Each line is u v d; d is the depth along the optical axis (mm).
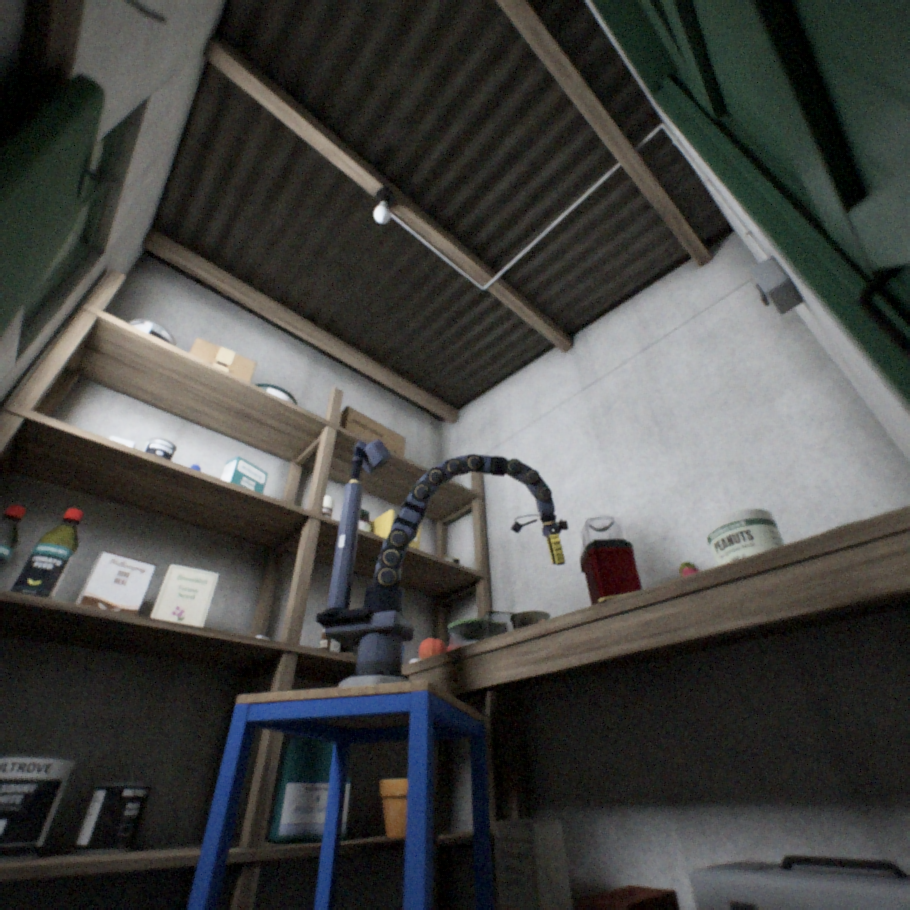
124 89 842
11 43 487
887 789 868
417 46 1273
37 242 565
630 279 1845
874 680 937
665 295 1766
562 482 1795
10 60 498
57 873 791
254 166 1569
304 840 1136
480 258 1794
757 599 765
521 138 1448
